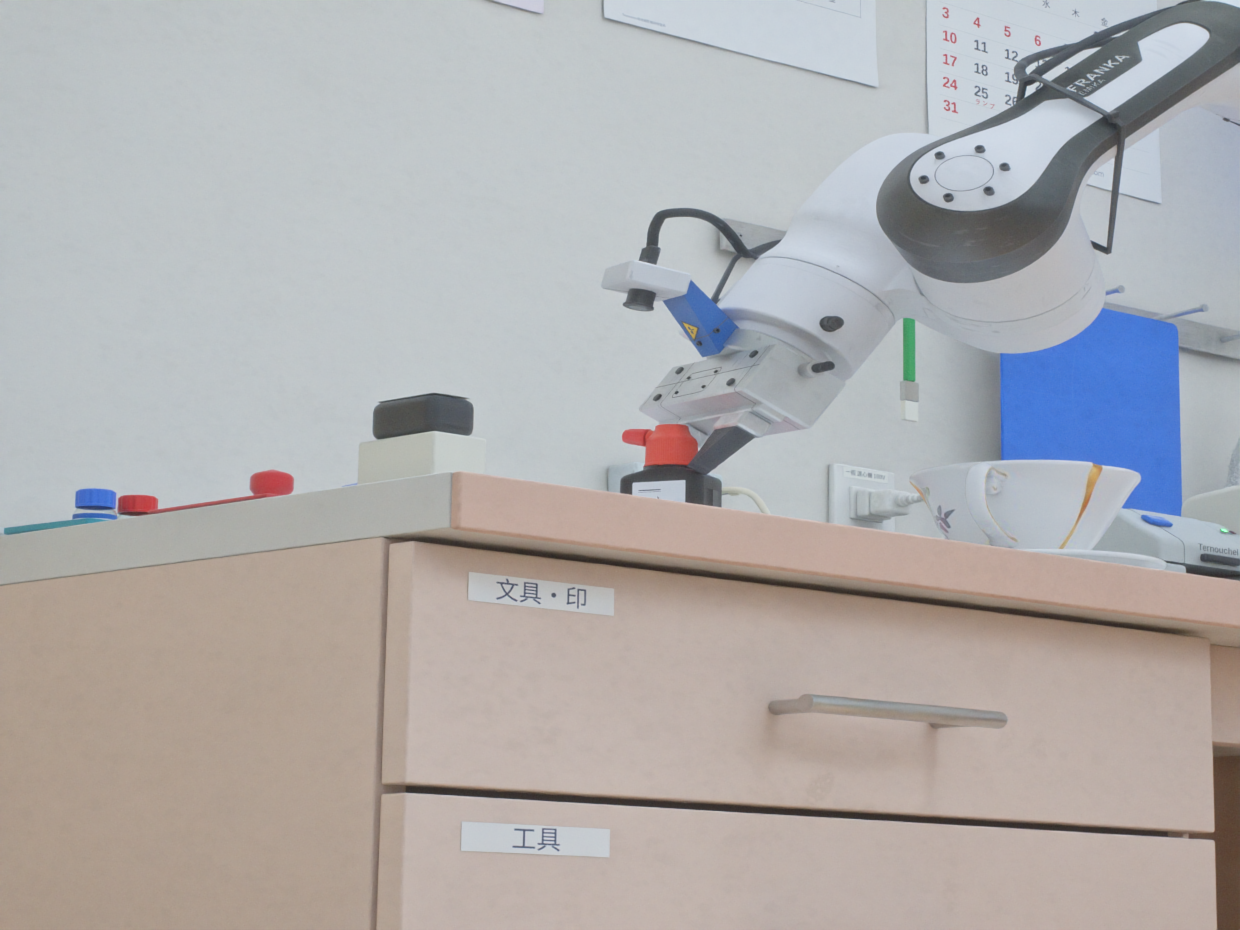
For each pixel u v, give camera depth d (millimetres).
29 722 1661
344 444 2362
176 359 2276
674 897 1562
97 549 1649
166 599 1604
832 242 1913
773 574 1627
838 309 1895
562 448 2501
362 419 2377
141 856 1581
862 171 1936
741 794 1602
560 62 2565
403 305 2420
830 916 1629
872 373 2746
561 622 1543
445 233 2458
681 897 1565
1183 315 2946
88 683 1634
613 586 1568
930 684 1704
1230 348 3058
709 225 2646
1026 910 1726
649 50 2633
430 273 2442
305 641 1527
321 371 2359
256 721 1541
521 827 1506
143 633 1611
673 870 1564
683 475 1877
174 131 2307
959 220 1800
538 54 2551
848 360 1904
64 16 2260
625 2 2620
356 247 2399
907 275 1915
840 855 1641
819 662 1653
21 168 2217
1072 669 1781
